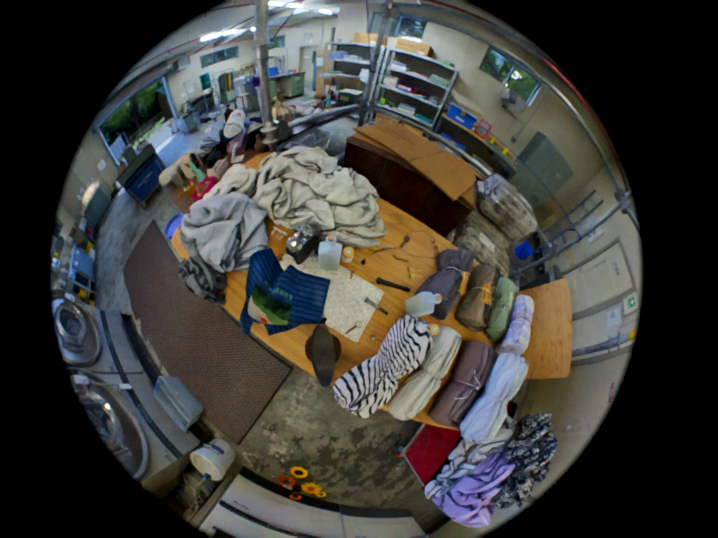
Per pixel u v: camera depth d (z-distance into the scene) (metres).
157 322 0.985
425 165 0.781
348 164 0.979
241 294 0.545
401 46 0.908
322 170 0.686
